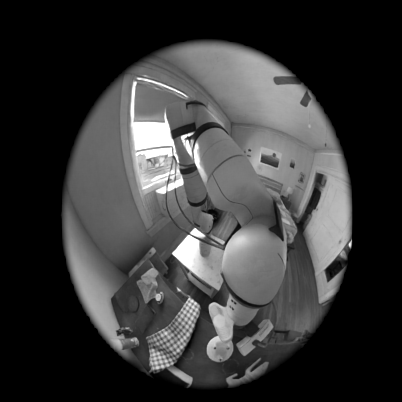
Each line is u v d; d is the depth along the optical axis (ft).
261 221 0.231
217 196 0.262
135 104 0.741
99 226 0.960
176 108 0.328
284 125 3.104
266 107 2.443
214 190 0.264
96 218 0.851
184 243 2.229
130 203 1.933
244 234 0.194
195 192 0.892
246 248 0.166
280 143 5.138
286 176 6.355
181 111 0.353
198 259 1.882
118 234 1.638
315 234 2.864
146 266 1.337
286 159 5.513
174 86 1.163
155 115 1.545
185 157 0.635
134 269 2.022
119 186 1.440
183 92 1.638
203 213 1.449
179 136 0.479
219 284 1.428
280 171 6.642
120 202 1.585
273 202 0.256
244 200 0.279
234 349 0.351
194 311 0.858
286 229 3.771
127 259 2.000
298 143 3.531
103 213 1.073
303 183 4.988
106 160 0.811
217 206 0.300
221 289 3.146
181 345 0.390
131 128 1.179
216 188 0.254
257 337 0.169
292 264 3.207
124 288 0.796
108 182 1.068
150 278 1.151
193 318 0.751
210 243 0.380
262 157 7.331
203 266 1.748
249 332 0.224
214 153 0.240
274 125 4.081
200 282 2.873
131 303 0.645
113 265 1.354
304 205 5.161
